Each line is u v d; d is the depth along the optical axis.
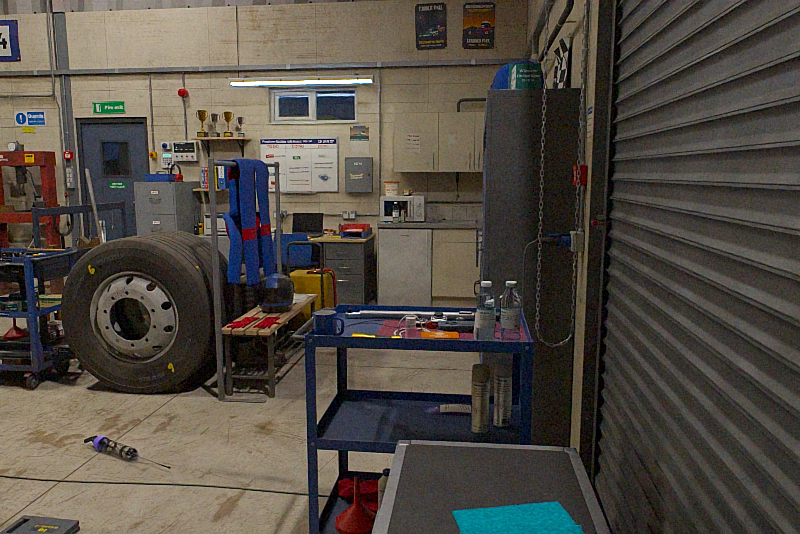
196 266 3.983
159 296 3.928
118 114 7.231
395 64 6.698
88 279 3.968
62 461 3.118
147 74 7.120
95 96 7.237
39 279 4.574
